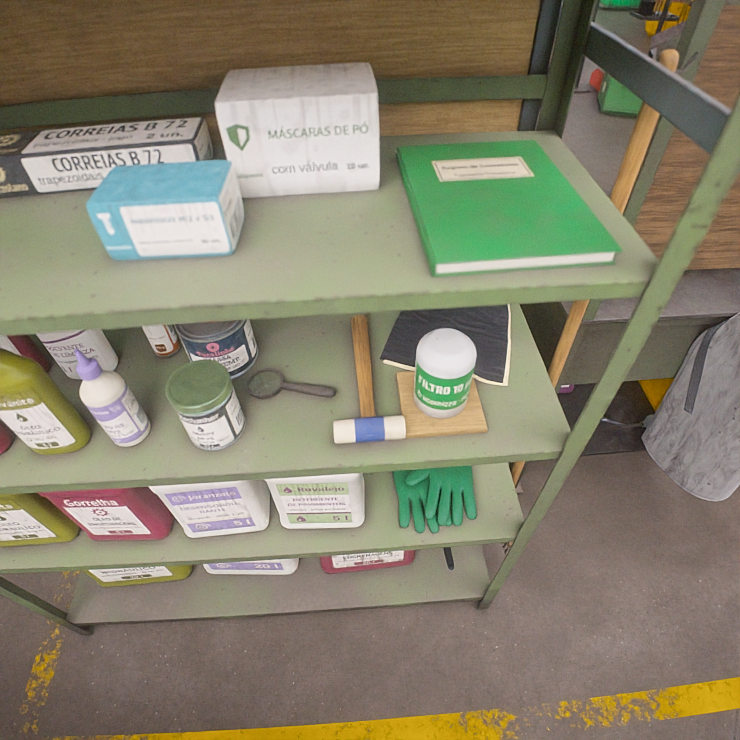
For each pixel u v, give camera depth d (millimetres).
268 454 781
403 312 1002
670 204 873
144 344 958
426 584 1411
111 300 506
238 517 1000
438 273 522
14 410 687
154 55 683
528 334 958
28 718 1279
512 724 1267
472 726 1266
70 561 1021
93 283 527
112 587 1413
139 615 1359
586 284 512
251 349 895
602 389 650
